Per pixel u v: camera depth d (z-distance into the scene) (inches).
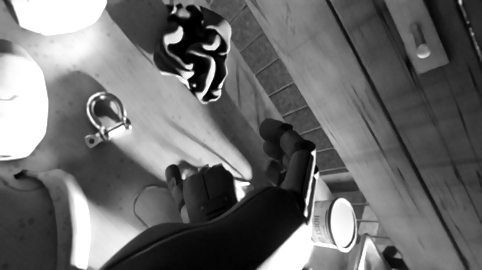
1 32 13.23
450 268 25.52
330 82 20.65
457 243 23.22
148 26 18.28
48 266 12.74
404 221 25.23
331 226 21.51
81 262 12.50
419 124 18.66
